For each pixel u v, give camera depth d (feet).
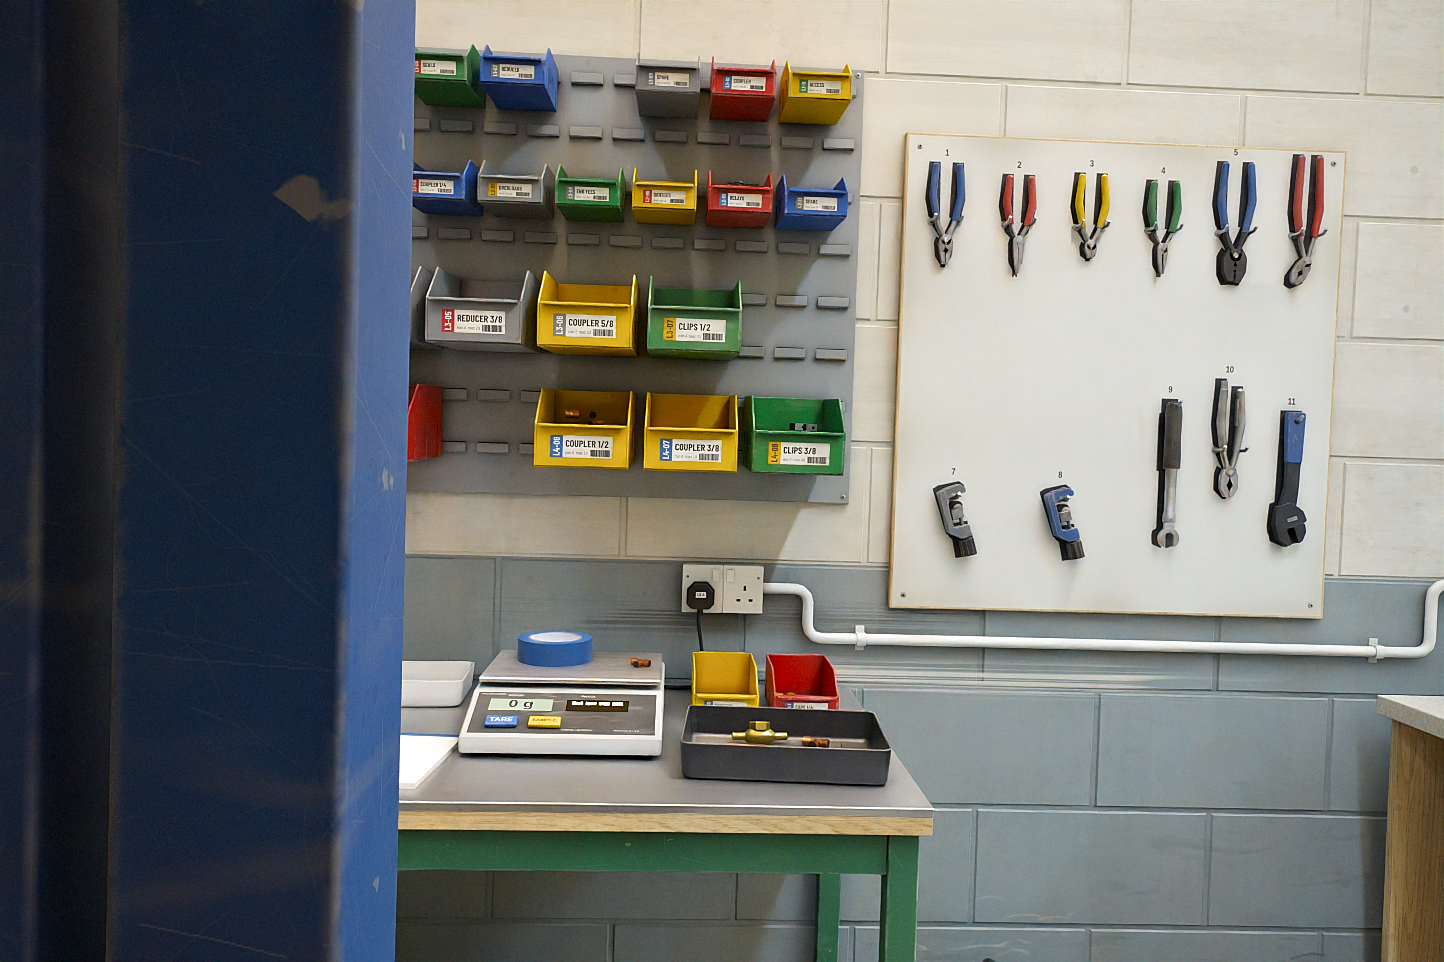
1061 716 6.396
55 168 0.525
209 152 0.518
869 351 6.262
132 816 0.526
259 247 0.520
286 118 0.519
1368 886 6.528
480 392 6.086
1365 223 6.385
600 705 4.929
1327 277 6.322
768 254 6.171
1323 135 6.354
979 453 6.252
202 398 0.521
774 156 6.153
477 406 6.115
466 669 5.978
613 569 6.227
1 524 0.519
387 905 0.626
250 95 0.518
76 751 0.559
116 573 0.523
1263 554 6.360
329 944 0.534
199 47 0.516
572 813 4.139
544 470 6.147
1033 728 6.390
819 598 6.295
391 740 0.622
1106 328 6.265
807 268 6.185
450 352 6.097
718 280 6.161
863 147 6.219
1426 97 6.389
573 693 5.014
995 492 6.265
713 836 4.253
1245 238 6.233
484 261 6.090
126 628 0.523
